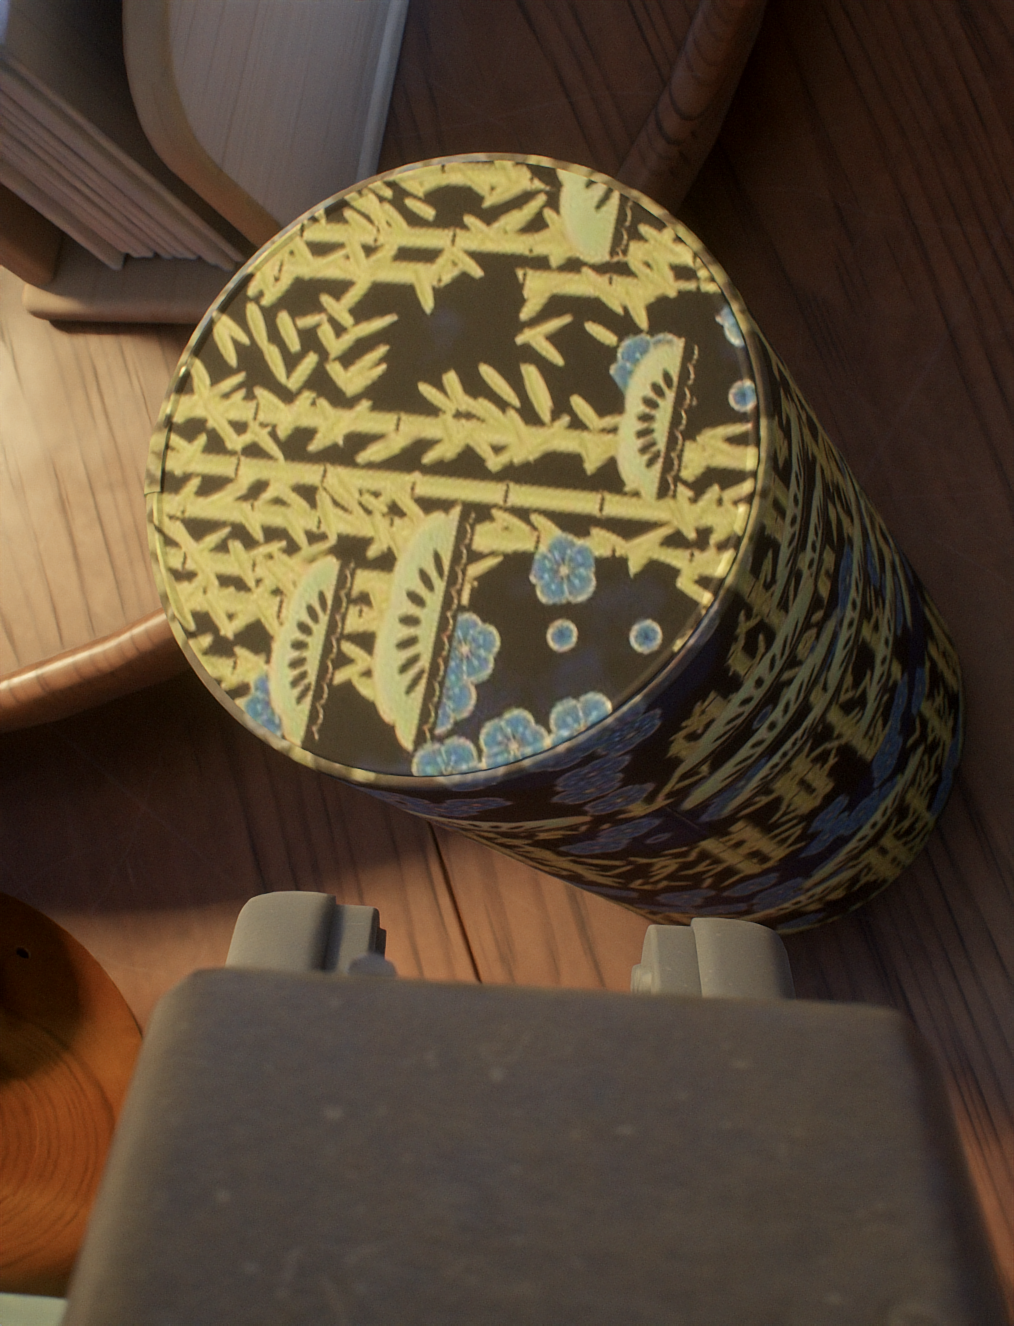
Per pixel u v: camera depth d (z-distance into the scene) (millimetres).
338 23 387
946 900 390
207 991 92
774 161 430
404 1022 90
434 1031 90
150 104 341
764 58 435
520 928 413
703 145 398
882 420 412
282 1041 88
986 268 412
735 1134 84
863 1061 90
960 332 411
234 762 439
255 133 364
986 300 410
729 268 428
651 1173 82
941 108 421
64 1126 407
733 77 399
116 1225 77
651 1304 74
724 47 387
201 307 407
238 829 435
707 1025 92
